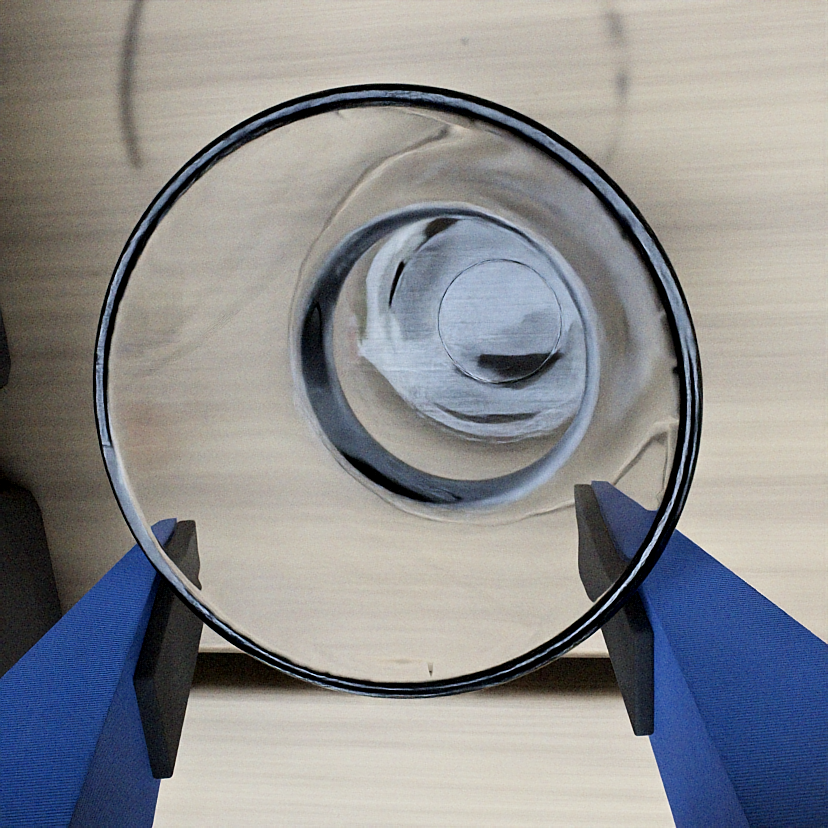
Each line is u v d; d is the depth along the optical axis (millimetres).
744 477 205
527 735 219
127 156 216
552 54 200
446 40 203
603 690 218
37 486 229
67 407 225
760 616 118
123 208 217
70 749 106
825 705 103
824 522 204
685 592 123
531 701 219
